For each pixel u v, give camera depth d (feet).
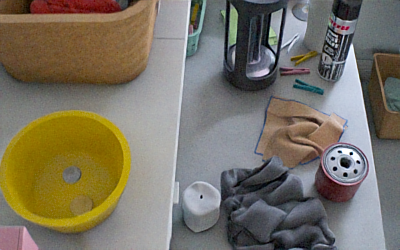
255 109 3.938
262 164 3.388
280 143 3.625
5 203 1.535
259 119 3.881
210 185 3.283
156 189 1.572
